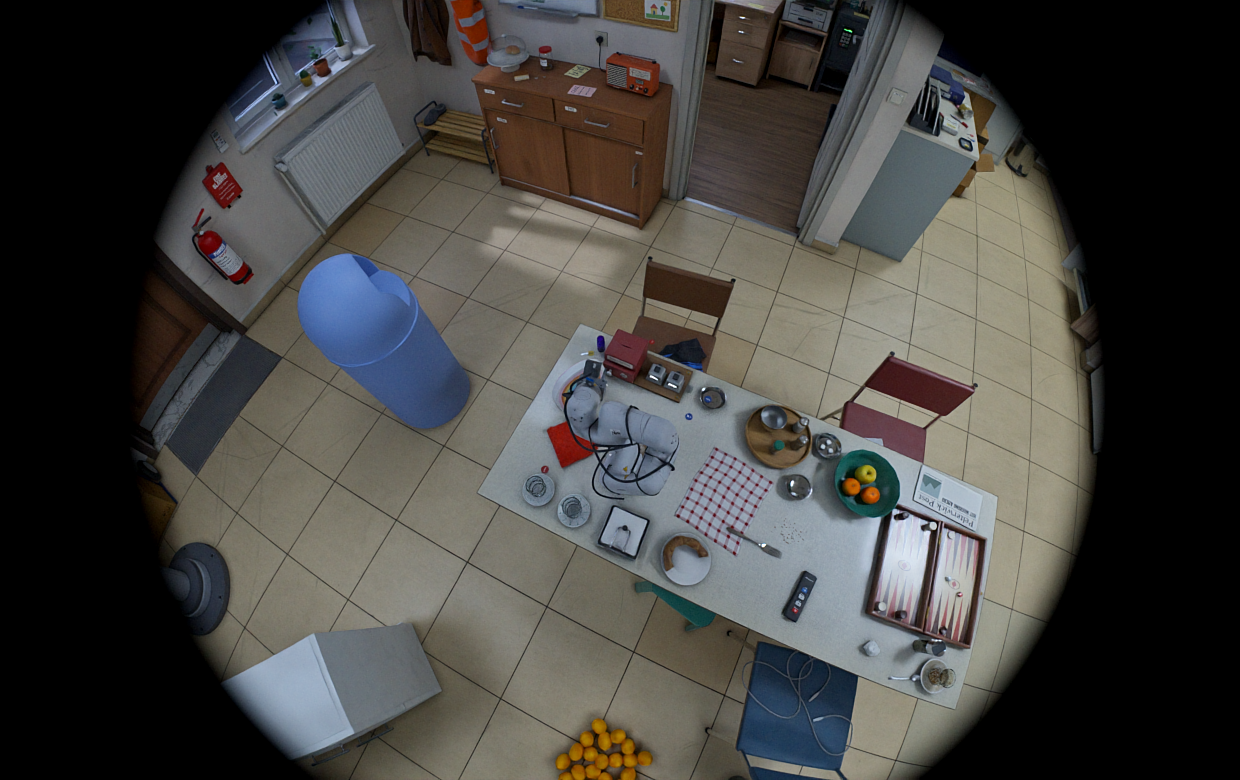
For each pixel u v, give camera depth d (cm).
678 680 184.6
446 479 225.7
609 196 291.4
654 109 228.6
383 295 160.1
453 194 321.2
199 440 235.3
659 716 178.2
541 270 286.4
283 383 251.8
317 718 114.5
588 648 190.9
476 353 259.0
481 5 229.8
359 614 196.1
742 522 143.4
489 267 288.2
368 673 140.6
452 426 238.7
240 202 231.1
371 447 233.6
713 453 153.9
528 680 185.0
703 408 161.6
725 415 160.3
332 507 218.9
